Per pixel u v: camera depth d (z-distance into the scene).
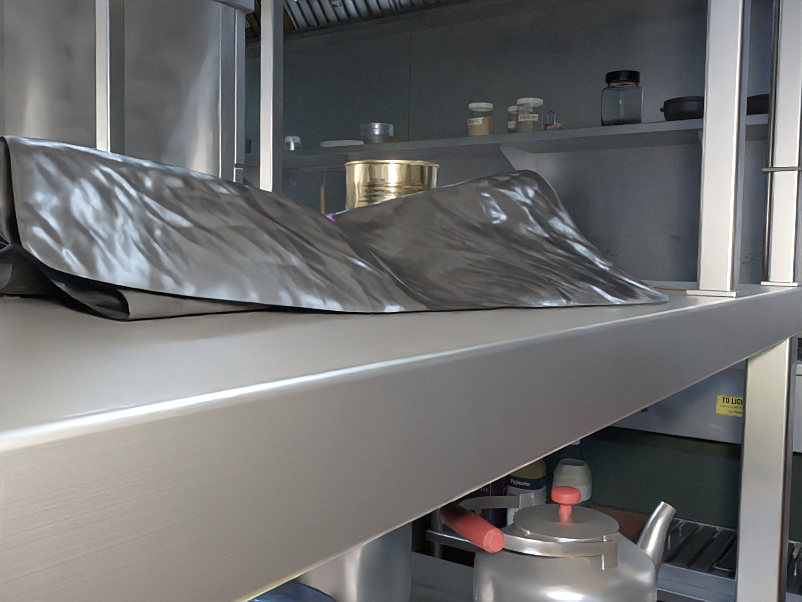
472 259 0.386
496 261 0.386
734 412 1.838
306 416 0.154
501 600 0.663
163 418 0.125
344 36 3.111
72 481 0.113
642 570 0.670
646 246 2.556
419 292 0.349
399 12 2.935
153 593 0.125
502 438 0.224
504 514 2.404
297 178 3.375
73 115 0.874
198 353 0.184
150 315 0.256
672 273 2.514
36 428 0.109
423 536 2.431
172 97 0.983
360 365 0.171
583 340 0.270
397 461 0.180
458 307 0.323
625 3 2.562
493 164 2.852
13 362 0.165
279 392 0.147
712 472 2.472
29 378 0.145
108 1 0.824
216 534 0.136
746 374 0.707
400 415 0.181
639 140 2.401
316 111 3.302
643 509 2.599
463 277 0.370
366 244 0.394
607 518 0.711
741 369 1.816
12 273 0.308
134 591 0.122
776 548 0.698
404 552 0.782
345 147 2.848
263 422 0.144
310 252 0.315
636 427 1.969
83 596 0.115
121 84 0.841
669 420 1.923
